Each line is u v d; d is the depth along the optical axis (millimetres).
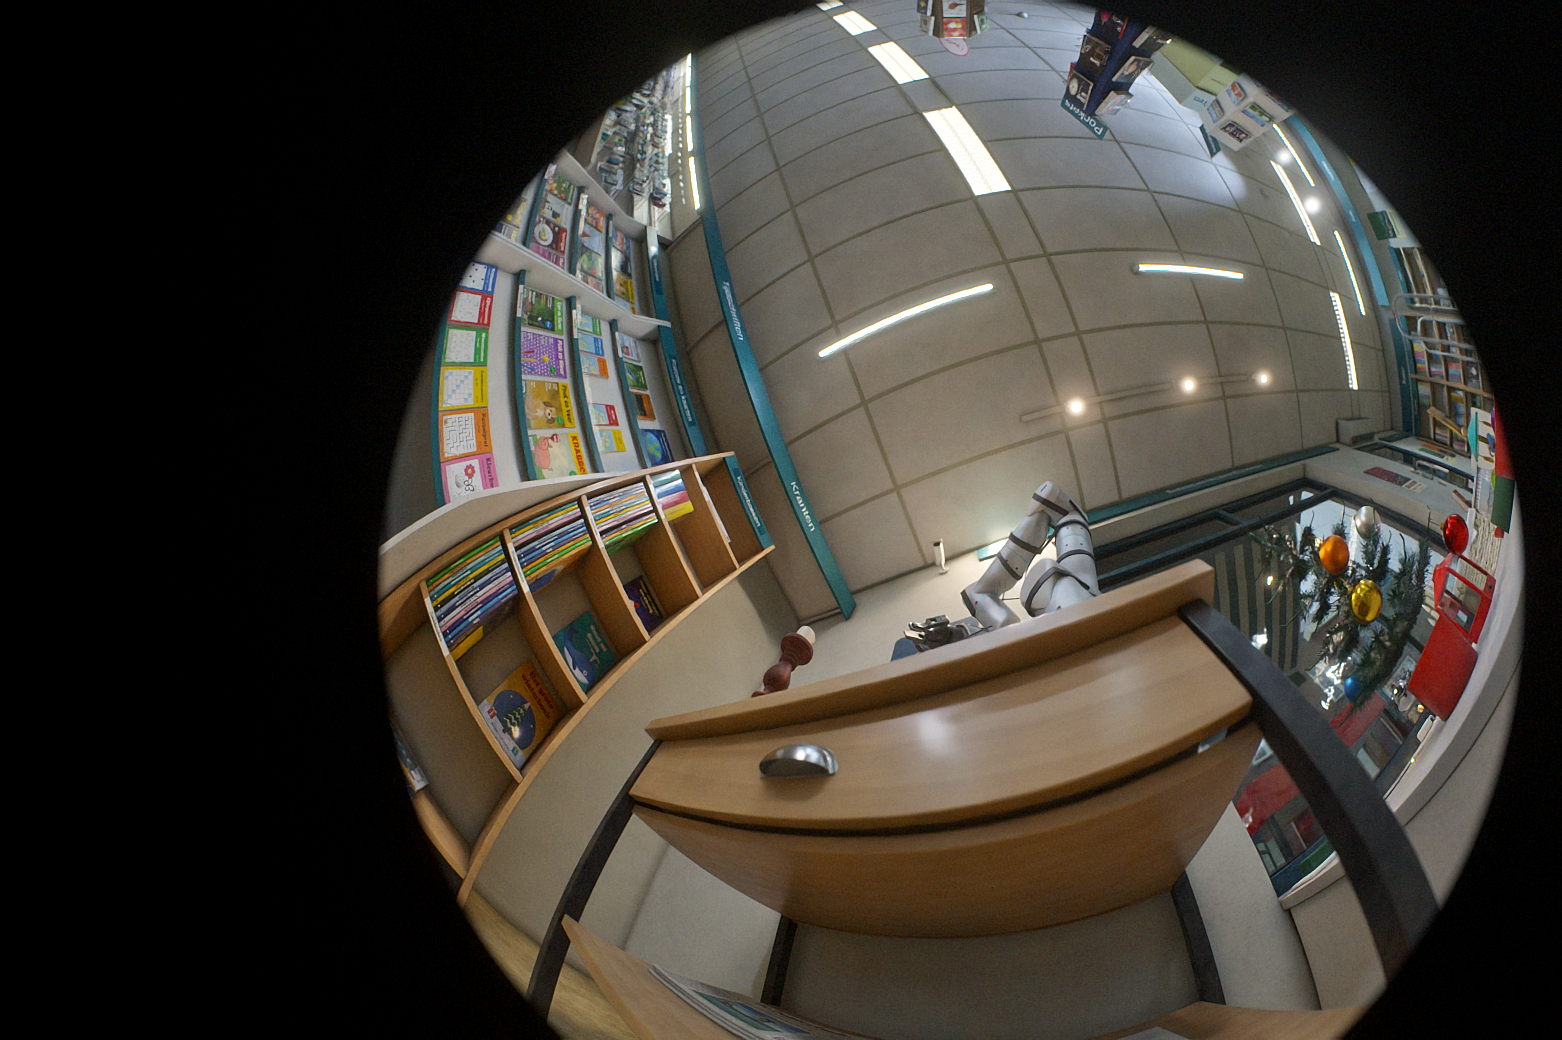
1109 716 209
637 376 932
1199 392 1673
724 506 1528
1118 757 178
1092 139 732
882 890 244
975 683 303
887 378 1773
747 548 1636
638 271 727
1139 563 1571
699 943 380
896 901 264
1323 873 124
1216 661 198
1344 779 68
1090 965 292
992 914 292
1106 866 221
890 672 311
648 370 1031
